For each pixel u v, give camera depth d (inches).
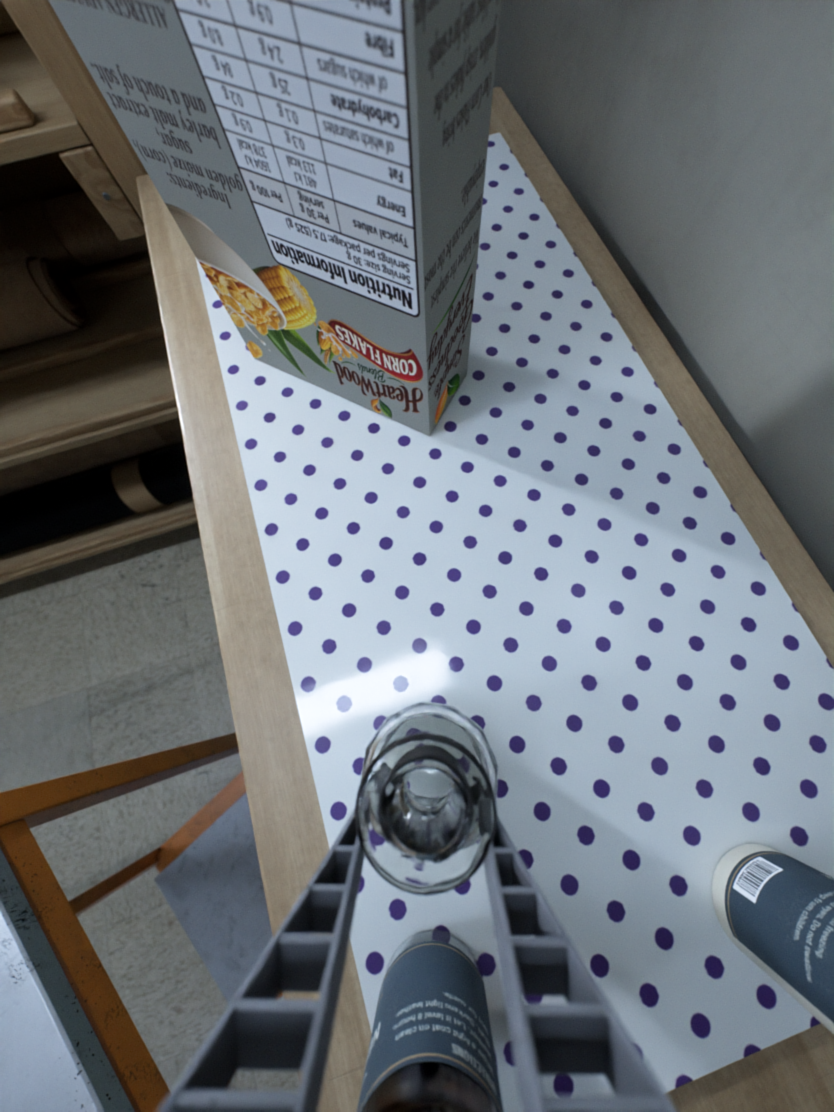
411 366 10.35
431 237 7.43
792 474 12.13
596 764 10.08
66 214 31.05
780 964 7.30
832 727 10.18
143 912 39.27
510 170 16.62
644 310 14.43
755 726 10.24
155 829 41.31
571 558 11.67
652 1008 8.67
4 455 29.36
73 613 48.26
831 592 11.30
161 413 30.30
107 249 33.09
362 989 8.90
